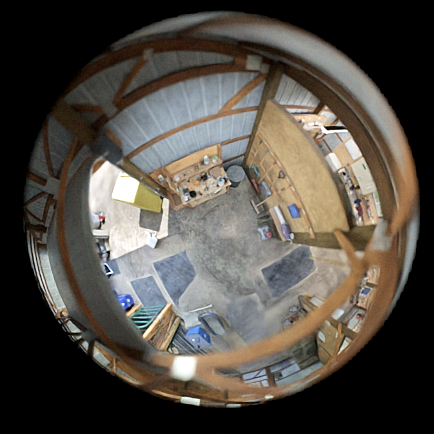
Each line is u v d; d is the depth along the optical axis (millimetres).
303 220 1830
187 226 3337
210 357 349
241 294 3007
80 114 323
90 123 529
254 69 755
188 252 3222
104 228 3299
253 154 2455
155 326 1715
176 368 229
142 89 614
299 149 1275
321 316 338
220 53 489
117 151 934
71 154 463
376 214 1757
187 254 3213
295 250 3202
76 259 480
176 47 293
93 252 521
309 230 1687
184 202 2563
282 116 1199
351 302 2346
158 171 2066
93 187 3595
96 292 441
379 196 449
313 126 1954
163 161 1986
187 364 281
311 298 2693
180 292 3007
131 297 2871
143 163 1740
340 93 199
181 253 3211
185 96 1000
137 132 1133
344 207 935
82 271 467
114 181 3604
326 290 2882
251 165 2945
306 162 1271
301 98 1366
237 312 2892
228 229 3325
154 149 1608
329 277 2978
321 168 1073
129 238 3261
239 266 3156
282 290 2993
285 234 2277
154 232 3225
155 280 3057
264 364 2148
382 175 351
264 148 2046
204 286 3056
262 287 3036
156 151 1679
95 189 3574
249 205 3431
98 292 443
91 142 651
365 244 641
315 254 3159
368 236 597
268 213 3063
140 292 2950
